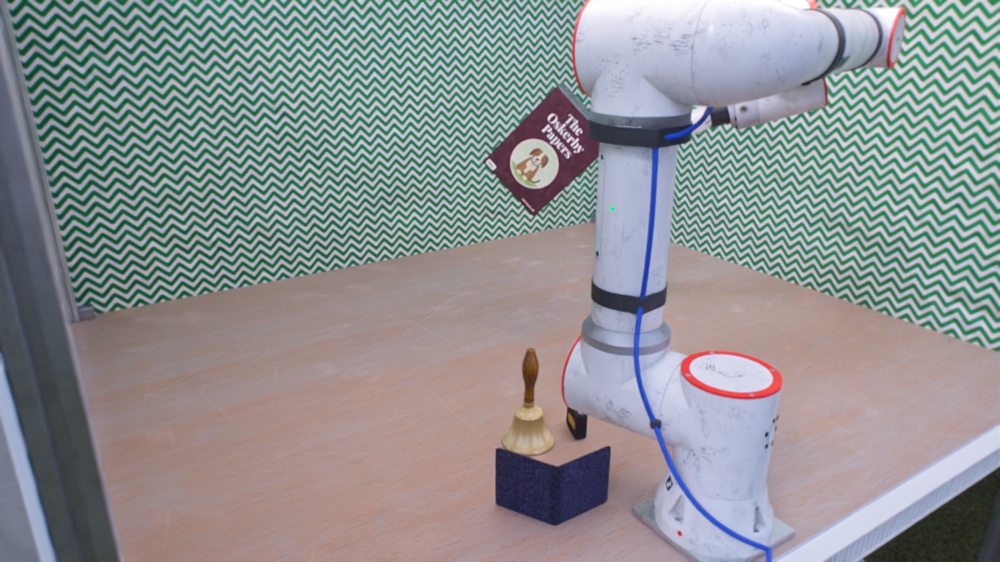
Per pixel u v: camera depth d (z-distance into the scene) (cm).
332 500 95.1
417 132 184.8
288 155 168.1
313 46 163.8
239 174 163.2
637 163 78.1
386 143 180.9
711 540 83.1
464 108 190.4
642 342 85.2
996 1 128.2
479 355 136.4
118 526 90.3
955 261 142.2
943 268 144.4
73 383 35.9
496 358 135.2
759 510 84.1
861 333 146.7
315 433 110.5
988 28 130.0
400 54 175.9
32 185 32.4
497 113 196.6
